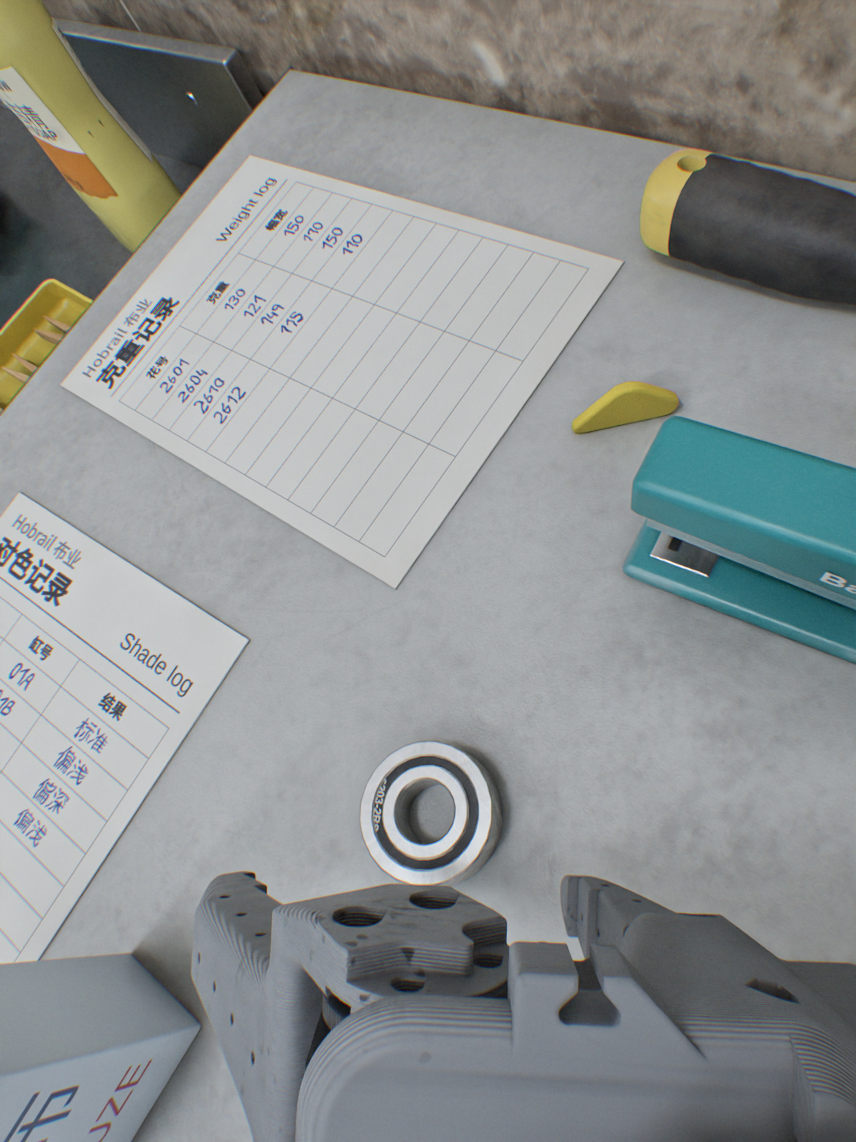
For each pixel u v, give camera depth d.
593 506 0.245
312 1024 0.088
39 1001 0.186
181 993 0.227
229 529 0.289
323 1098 0.061
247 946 0.105
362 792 0.233
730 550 0.192
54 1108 0.176
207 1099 0.213
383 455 0.278
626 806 0.208
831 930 0.183
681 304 0.264
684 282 0.267
